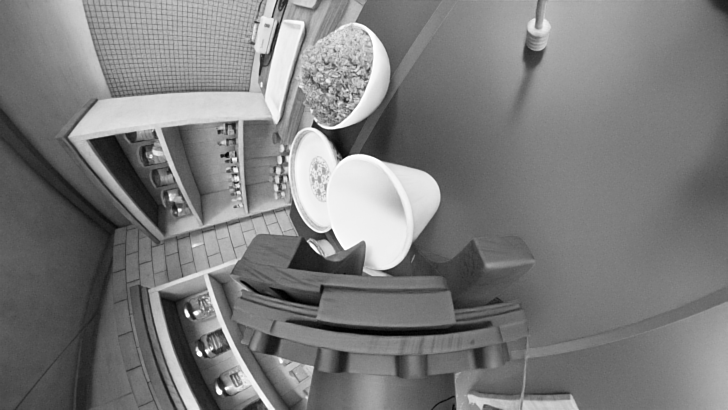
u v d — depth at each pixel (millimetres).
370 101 171
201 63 411
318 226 383
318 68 143
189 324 531
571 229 103
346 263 91
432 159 200
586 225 92
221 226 969
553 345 115
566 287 108
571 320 102
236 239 989
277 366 659
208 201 897
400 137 223
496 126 137
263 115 585
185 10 214
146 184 519
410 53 171
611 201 71
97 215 344
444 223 209
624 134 53
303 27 245
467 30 116
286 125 418
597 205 82
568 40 58
